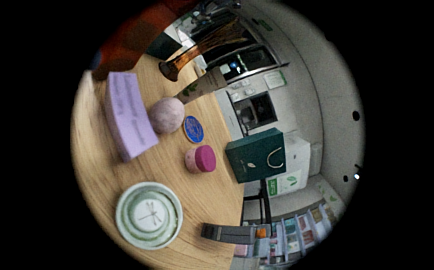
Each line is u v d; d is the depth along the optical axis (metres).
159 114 0.099
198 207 0.154
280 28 0.718
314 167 1.200
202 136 0.261
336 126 0.667
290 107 1.307
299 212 0.826
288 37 0.752
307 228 0.454
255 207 1.630
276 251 0.412
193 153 0.170
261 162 0.387
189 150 0.190
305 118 1.236
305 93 1.100
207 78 0.151
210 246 0.110
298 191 1.342
